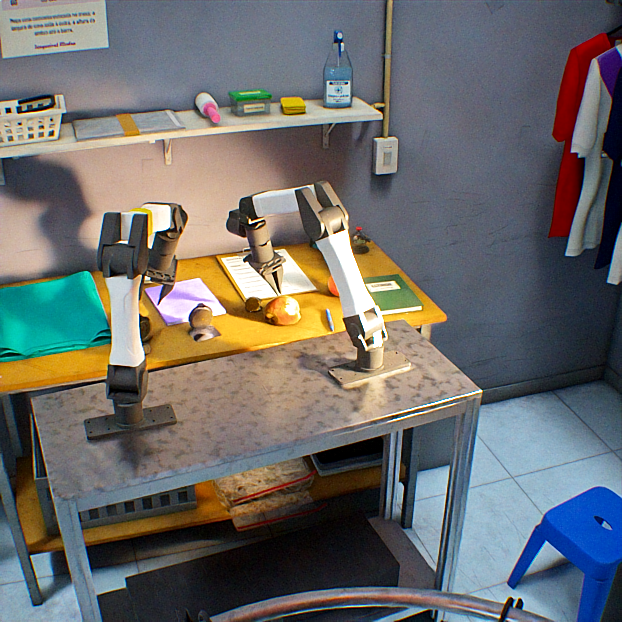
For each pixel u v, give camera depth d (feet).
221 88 7.909
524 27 8.573
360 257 8.622
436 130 8.840
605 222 8.269
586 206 8.598
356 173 8.790
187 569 7.204
